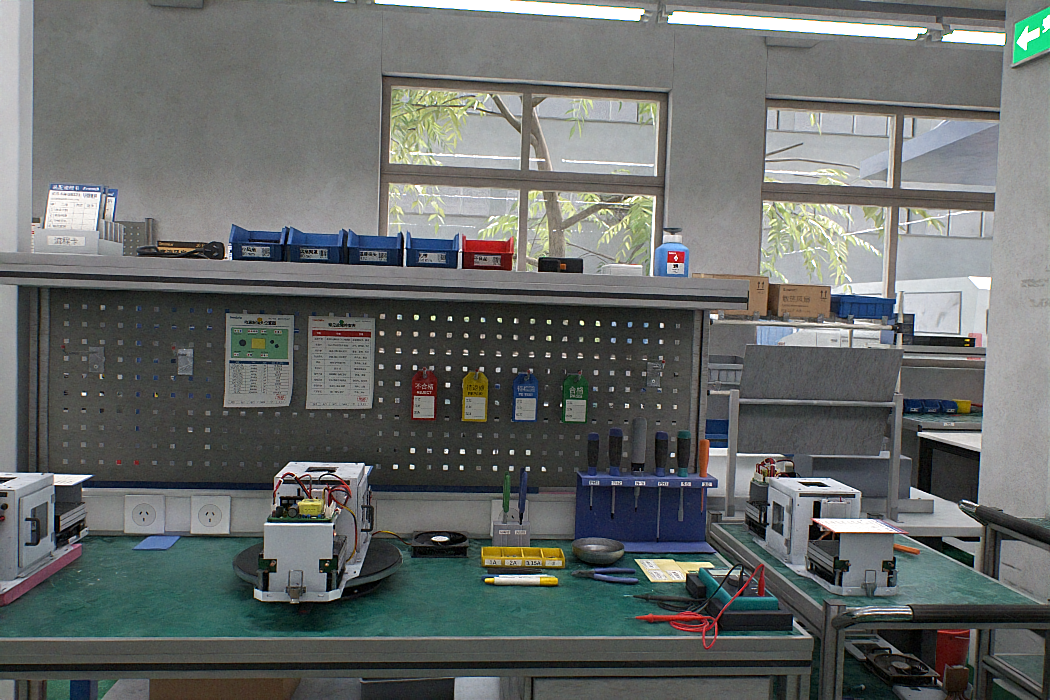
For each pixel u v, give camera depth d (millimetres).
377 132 4959
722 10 3456
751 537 1952
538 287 1636
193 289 1577
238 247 1611
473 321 1869
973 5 5029
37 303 1782
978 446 3881
